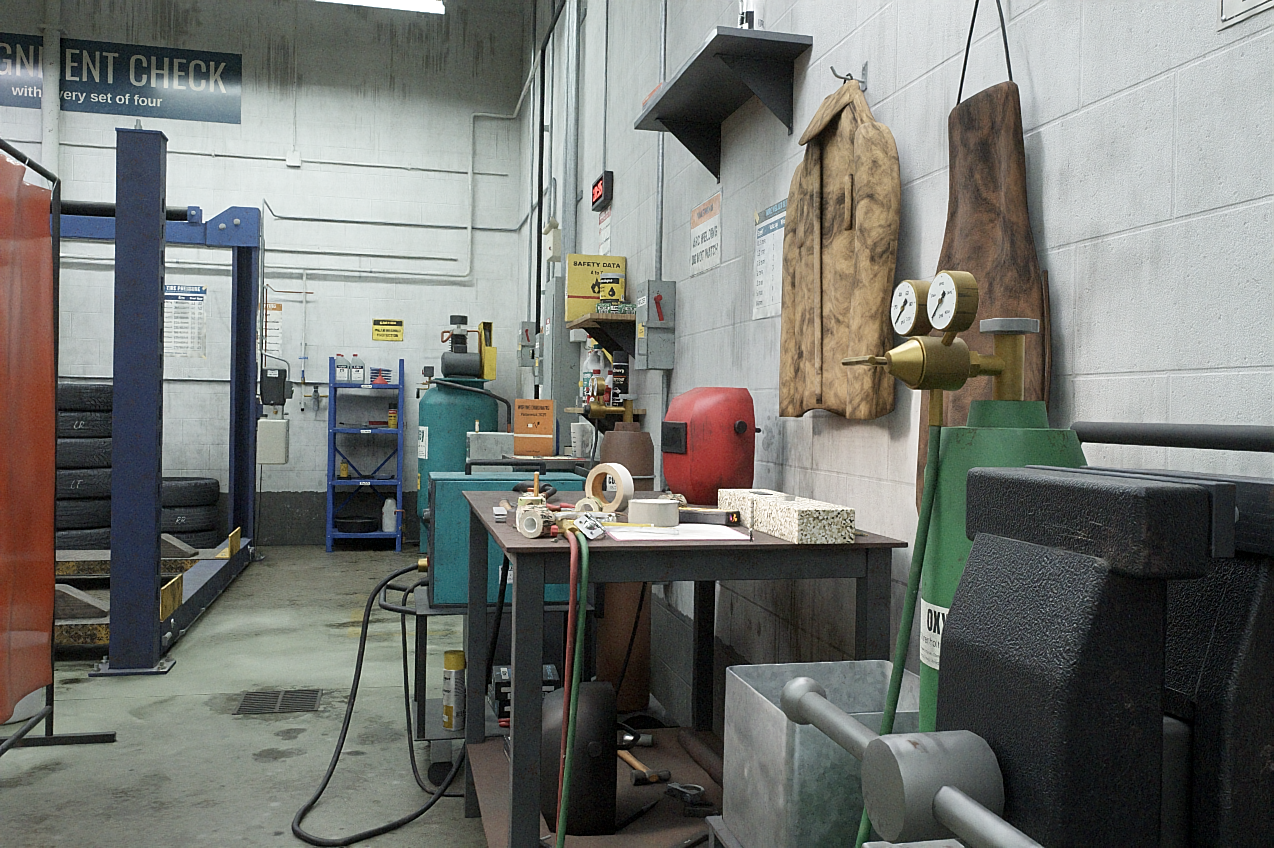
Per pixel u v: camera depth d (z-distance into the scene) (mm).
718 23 3365
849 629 2332
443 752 3126
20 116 7886
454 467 7829
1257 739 403
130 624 4371
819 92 2548
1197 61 1343
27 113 7897
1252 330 1250
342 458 8461
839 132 2194
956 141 1817
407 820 2833
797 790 1474
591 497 2215
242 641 4981
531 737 1824
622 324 4343
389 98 8506
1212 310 1312
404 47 8527
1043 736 396
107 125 8025
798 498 2128
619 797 2515
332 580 6752
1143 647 395
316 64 8371
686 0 3746
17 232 3072
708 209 3431
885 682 1818
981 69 1841
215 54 8190
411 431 8584
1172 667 432
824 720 506
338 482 8040
